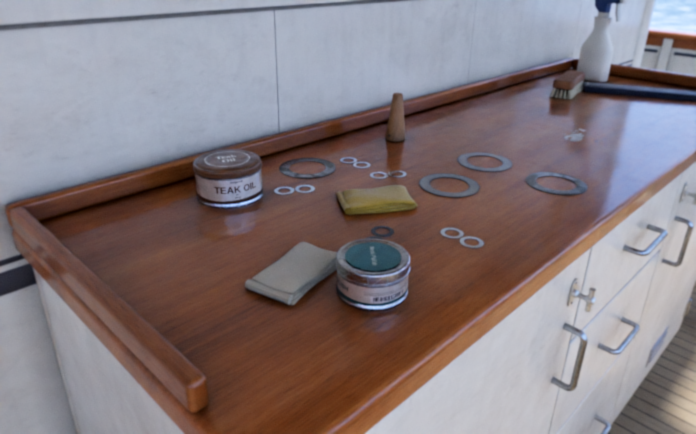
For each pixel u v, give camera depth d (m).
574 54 1.892
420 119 1.261
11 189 0.738
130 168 0.851
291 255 0.660
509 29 1.533
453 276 0.654
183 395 0.447
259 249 0.703
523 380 0.797
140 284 0.626
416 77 1.298
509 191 0.891
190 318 0.570
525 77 1.642
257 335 0.548
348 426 0.456
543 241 0.738
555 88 1.473
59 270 0.617
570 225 0.783
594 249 0.850
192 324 0.561
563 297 0.812
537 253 0.708
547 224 0.785
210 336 0.545
